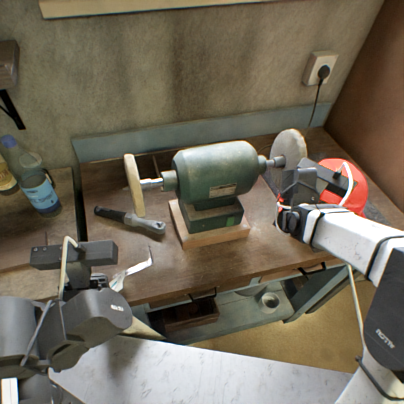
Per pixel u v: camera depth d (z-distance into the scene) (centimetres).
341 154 101.3
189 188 60.8
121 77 79.3
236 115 98.3
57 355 29.7
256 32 78.3
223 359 59.4
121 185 91.6
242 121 99.8
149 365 58.7
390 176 89.8
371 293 171.7
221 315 141.9
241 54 82.2
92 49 72.0
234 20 74.5
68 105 82.1
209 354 60.0
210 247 78.2
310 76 89.8
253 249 77.9
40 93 77.6
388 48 81.3
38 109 81.0
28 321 26.8
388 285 25.1
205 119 96.8
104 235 80.3
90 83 78.6
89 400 55.1
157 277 72.8
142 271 73.8
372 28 84.5
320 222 38.3
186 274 73.4
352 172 68.2
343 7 78.4
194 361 59.2
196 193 62.1
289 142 64.5
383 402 29.4
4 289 72.9
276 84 93.1
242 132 103.9
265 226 82.4
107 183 92.0
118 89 81.9
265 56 84.5
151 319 140.6
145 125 93.7
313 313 164.3
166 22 71.1
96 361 59.1
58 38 68.3
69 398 54.3
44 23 65.3
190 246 76.7
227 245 78.6
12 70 58.2
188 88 86.8
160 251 77.3
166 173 62.7
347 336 156.9
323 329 159.0
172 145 100.9
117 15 67.4
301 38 82.7
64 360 30.9
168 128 94.7
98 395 55.5
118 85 80.9
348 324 160.8
